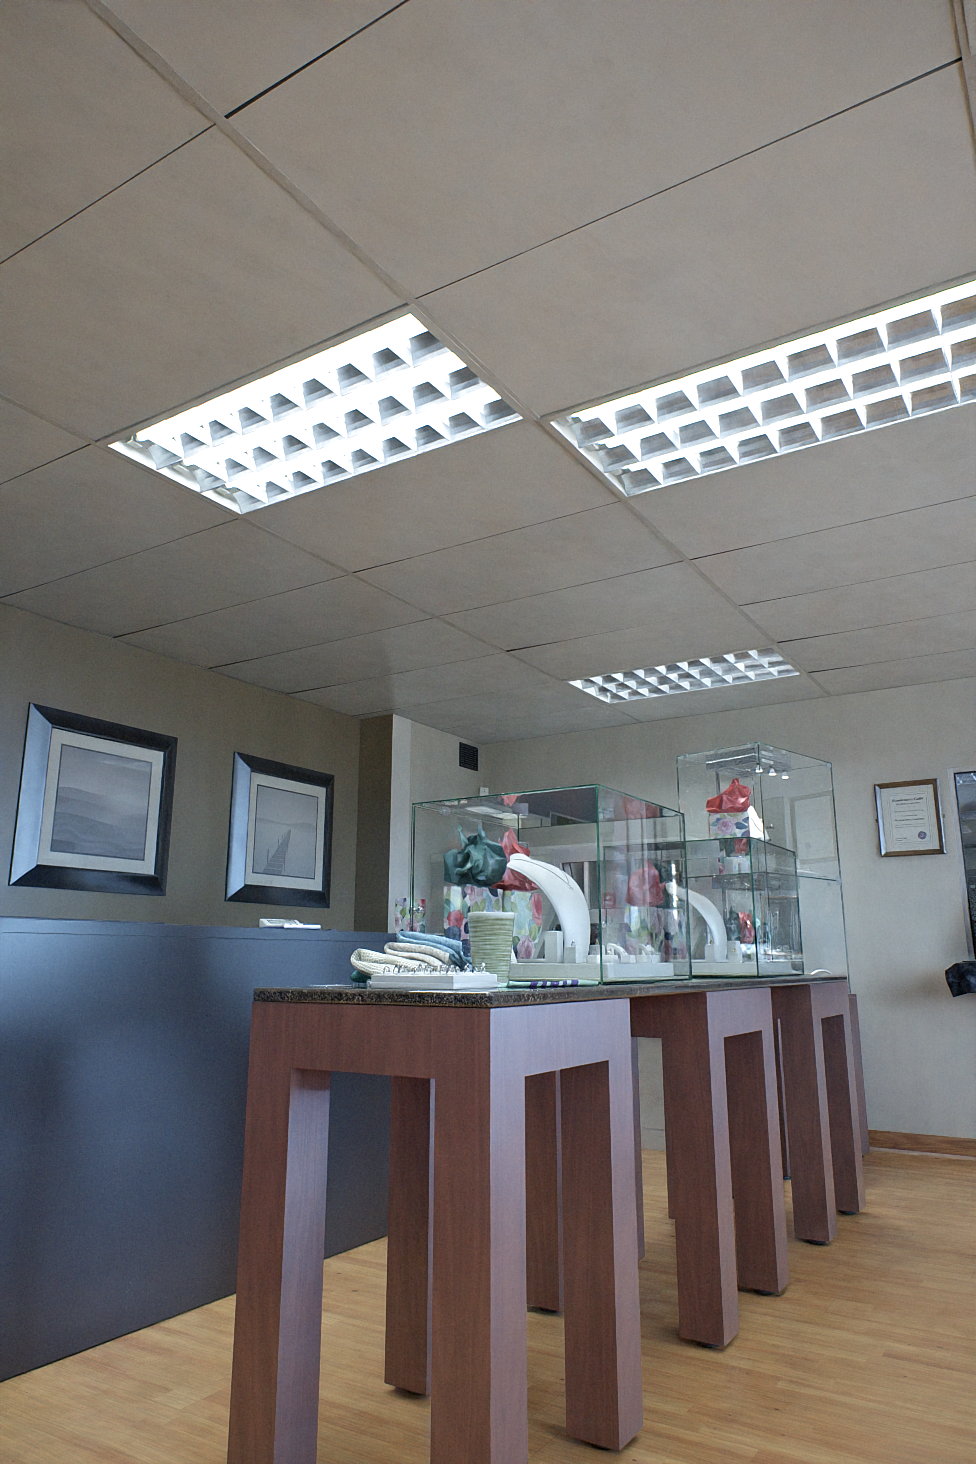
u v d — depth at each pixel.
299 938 3.307
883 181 1.937
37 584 4.013
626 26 1.615
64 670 4.440
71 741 4.391
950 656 4.953
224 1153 2.922
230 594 4.117
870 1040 5.215
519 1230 1.719
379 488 3.194
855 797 5.507
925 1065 5.051
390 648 4.826
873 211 2.014
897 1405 2.167
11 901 4.087
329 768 5.915
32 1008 2.463
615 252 2.131
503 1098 1.728
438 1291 1.673
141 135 1.830
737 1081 3.025
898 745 5.438
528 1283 2.758
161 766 4.802
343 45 1.649
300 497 3.247
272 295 2.268
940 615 4.370
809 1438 2.017
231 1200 2.923
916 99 1.754
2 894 4.057
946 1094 4.974
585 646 4.796
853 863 5.442
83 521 3.433
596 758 6.448
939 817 5.231
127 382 2.609
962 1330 2.607
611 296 2.271
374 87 1.728
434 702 5.836
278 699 5.611
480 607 4.274
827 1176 3.437
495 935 2.205
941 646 4.797
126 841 4.574
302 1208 1.925
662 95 1.744
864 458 3.003
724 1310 2.476
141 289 2.247
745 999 2.920
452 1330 1.645
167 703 4.921
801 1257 3.249
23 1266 2.361
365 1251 3.316
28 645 4.302
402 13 1.594
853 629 4.554
